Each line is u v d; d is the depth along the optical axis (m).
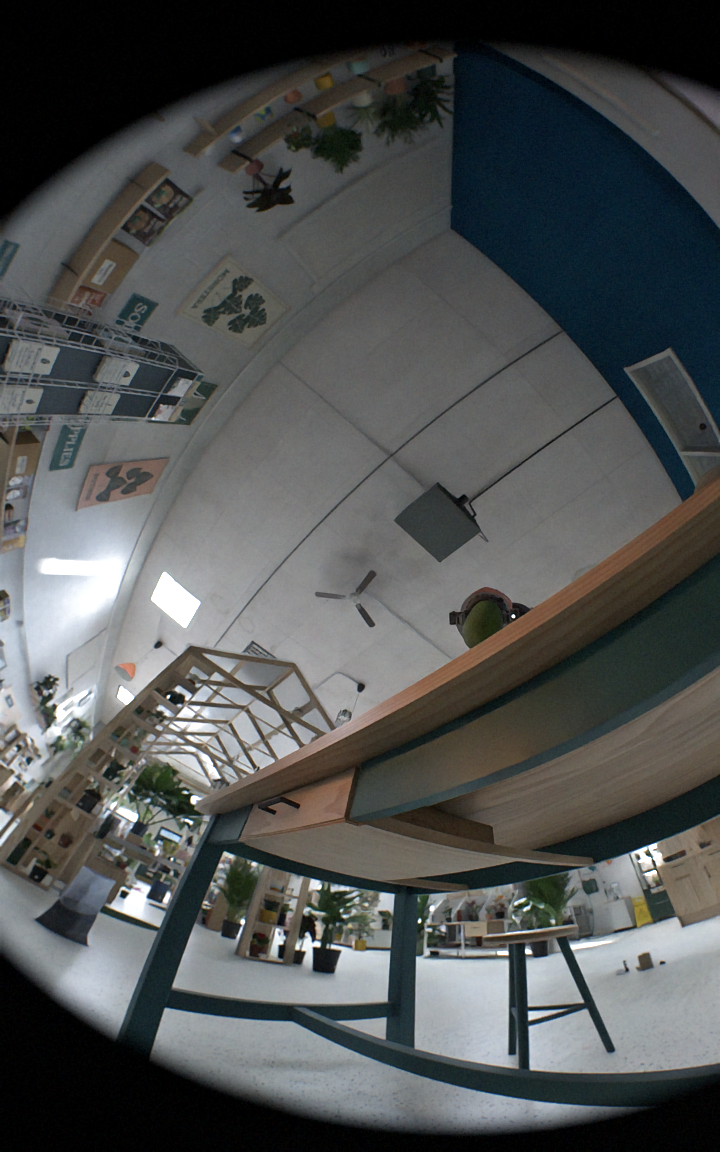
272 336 2.853
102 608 4.287
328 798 0.374
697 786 0.569
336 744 0.381
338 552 4.963
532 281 2.788
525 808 0.515
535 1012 0.494
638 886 3.546
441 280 2.996
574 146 0.709
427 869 0.468
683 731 0.416
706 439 3.716
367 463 4.306
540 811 0.531
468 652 0.341
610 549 5.108
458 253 2.768
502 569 5.225
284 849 0.422
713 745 0.461
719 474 0.253
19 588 1.957
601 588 0.275
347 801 0.345
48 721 3.722
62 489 1.914
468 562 5.143
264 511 4.547
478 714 0.333
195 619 5.503
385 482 4.460
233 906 1.907
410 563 5.112
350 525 4.755
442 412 3.998
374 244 2.230
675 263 1.325
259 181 0.758
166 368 0.637
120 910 0.909
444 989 0.923
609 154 0.669
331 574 5.148
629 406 3.846
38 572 2.186
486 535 4.929
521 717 0.288
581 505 4.725
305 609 5.465
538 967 1.392
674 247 1.188
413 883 0.603
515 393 3.884
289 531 4.740
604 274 1.958
